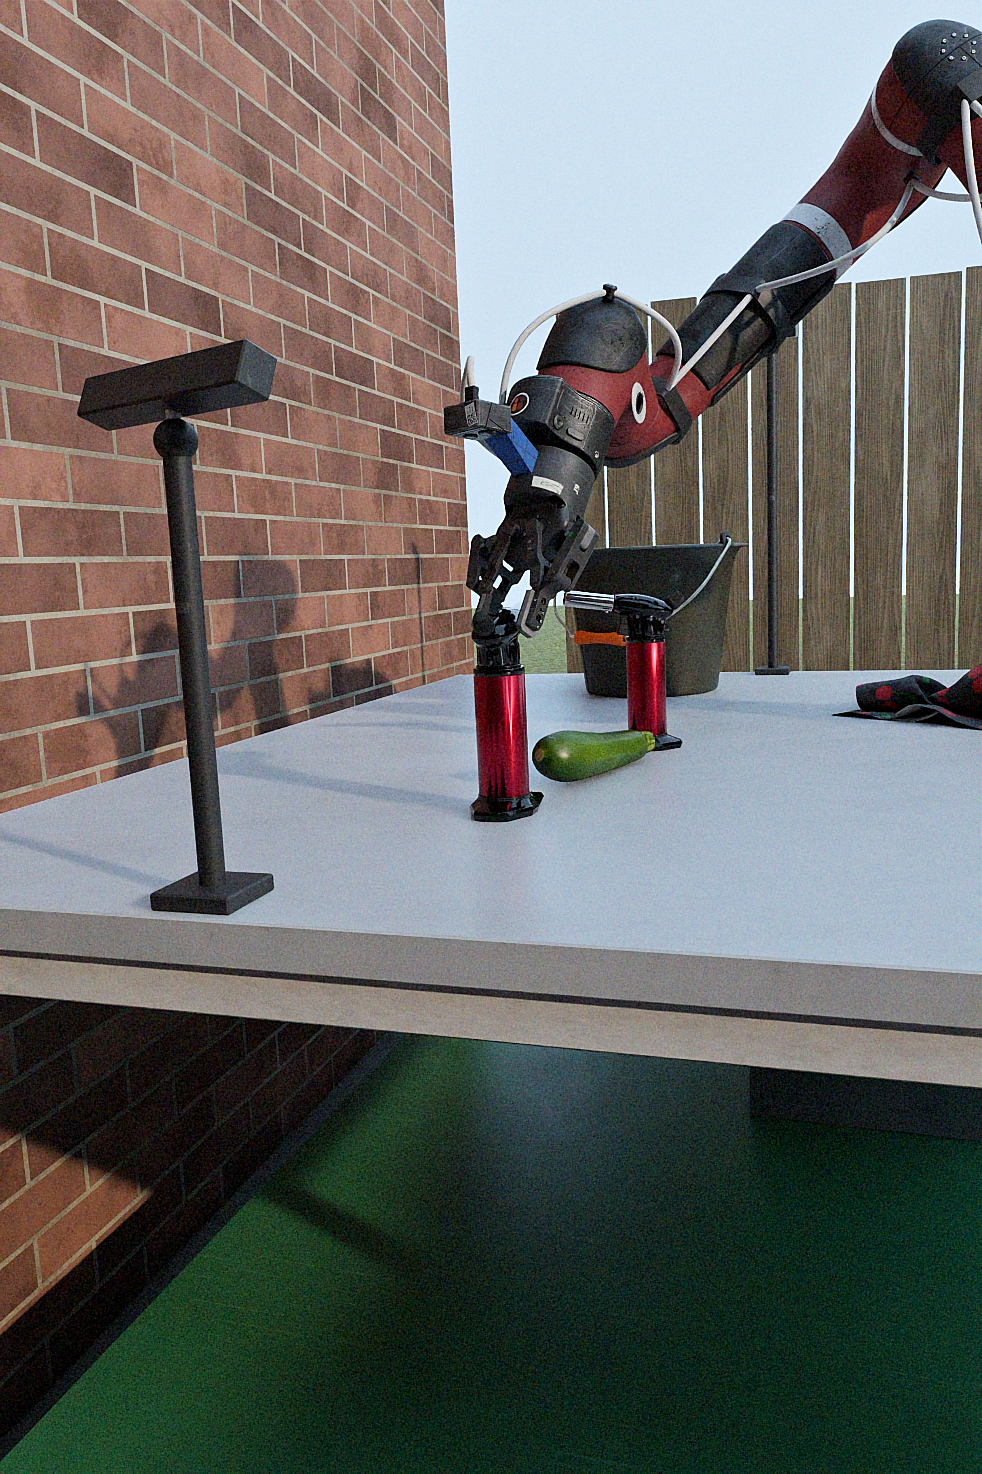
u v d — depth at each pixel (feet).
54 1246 4.705
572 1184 4.693
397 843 2.930
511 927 2.213
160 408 2.313
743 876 2.499
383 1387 3.572
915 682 4.839
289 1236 4.407
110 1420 3.479
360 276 7.639
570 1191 4.642
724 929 2.149
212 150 5.843
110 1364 3.728
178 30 5.540
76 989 2.517
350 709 5.824
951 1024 1.911
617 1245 4.262
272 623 6.481
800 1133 5.030
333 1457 3.297
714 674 5.921
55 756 4.697
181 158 5.570
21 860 2.914
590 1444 3.307
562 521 3.185
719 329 3.687
